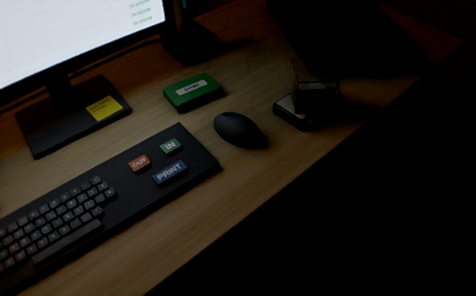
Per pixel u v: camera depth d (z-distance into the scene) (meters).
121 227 0.602
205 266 0.877
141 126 0.766
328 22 1.044
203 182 0.664
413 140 1.293
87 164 0.697
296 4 1.124
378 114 0.787
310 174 0.700
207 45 0.911
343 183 0.959
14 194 0.649
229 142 0.730
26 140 0.731
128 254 0.569
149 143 0.706
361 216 1.555
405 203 1.735
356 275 1.499
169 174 0.654
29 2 0.609
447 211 1.695
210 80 0.835
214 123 0.745
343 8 1.105
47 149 0.712
